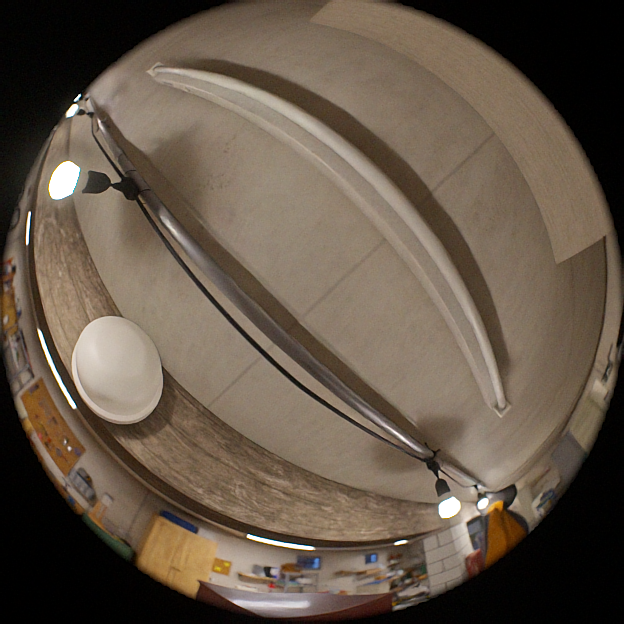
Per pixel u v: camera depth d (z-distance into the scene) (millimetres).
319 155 236
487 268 315
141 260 346
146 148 260
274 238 328
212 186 301
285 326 371
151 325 392
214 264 278
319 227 319
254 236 328
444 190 281
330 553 1920
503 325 348
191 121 249
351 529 353
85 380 154
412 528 435
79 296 259
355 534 335
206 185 300
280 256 336
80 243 301
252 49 163
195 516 1415
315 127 192
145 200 240
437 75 162
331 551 1991
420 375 392
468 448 501
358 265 334
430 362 381
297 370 398
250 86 163
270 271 344
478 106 169
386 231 283
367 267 334
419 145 258
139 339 305
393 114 240
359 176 243
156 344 407
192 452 313
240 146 277
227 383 420
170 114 233
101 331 224
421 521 504
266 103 182
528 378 399
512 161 217
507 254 299
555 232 224
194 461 298
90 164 236
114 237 329
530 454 802
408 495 625
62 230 213
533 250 282
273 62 194
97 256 345
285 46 165
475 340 305
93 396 161
